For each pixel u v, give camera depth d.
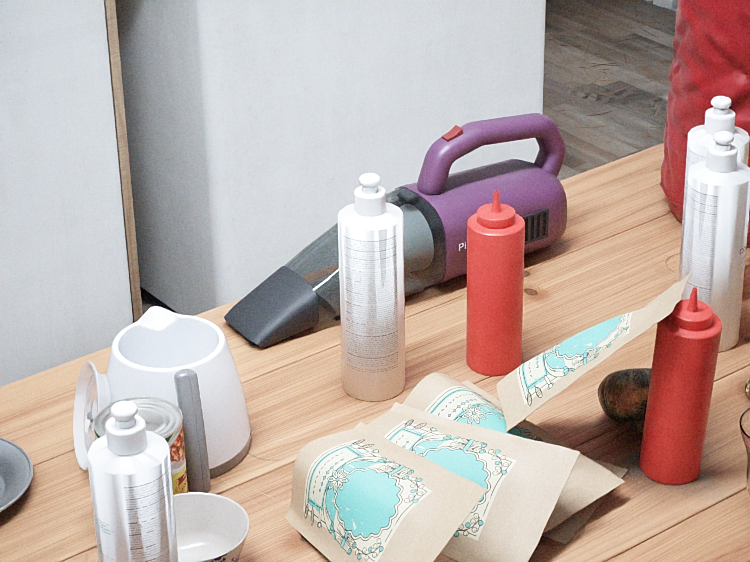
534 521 1.581
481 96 3.456
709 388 1.642
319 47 3.177
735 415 1.784
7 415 1.806
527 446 1.618
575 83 4.447
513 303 1.819
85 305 3.123
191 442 1.644
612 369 1.861
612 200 2.191
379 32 3.246
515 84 3.498
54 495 1.688
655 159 2.287
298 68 3.166
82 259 3.083
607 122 4.246
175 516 1.599
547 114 4.291
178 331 1.751
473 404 1.686
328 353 1.897
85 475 1.715
